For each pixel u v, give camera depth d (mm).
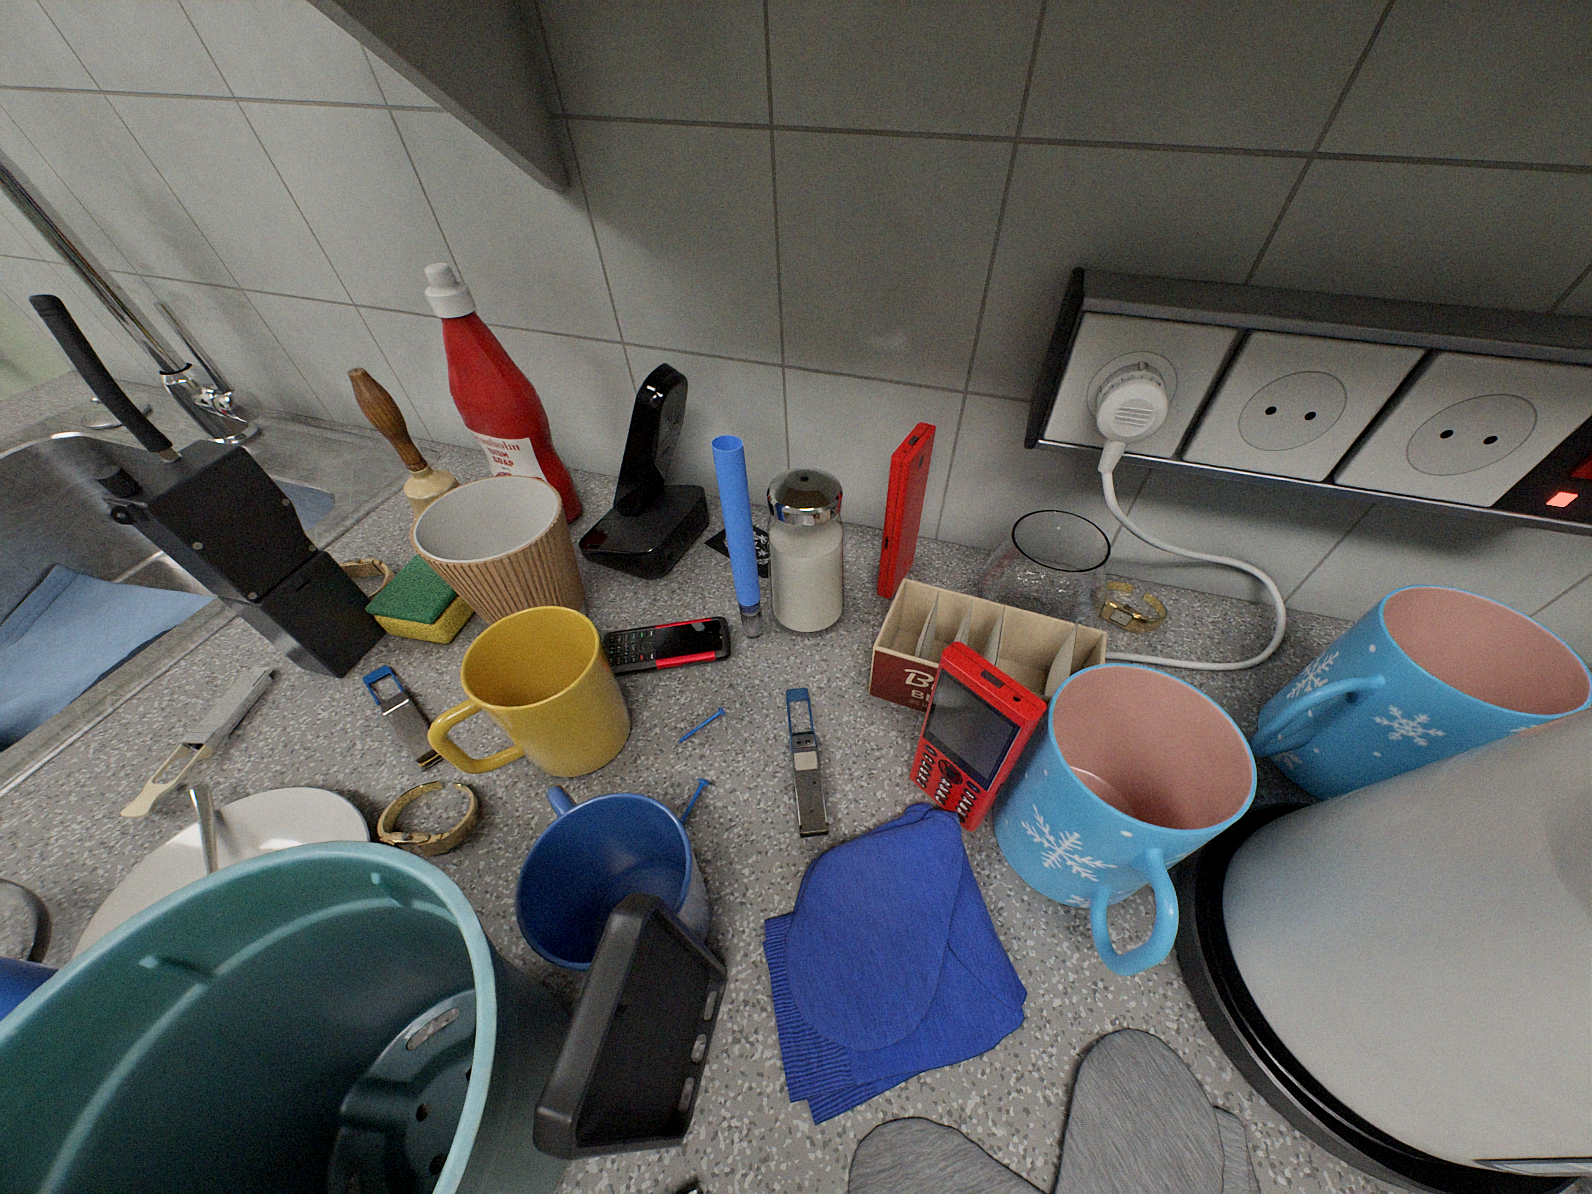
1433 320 308
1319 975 250
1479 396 311
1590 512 337
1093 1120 276
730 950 332
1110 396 340
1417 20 258
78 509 735
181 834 360
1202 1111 279
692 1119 284
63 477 717
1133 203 334
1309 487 372
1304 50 274
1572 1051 181
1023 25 296
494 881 358
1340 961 240
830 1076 291
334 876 223
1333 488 368
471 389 472
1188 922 319
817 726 427
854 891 343
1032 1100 288
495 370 463
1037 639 433
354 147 451
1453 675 369
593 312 493
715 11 328
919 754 369
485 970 187
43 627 720
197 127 479
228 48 425
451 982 309
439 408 638
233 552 374
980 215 360
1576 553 397
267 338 640
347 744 422
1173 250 344
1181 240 339
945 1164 271
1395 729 328
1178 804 330
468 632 490
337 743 422
